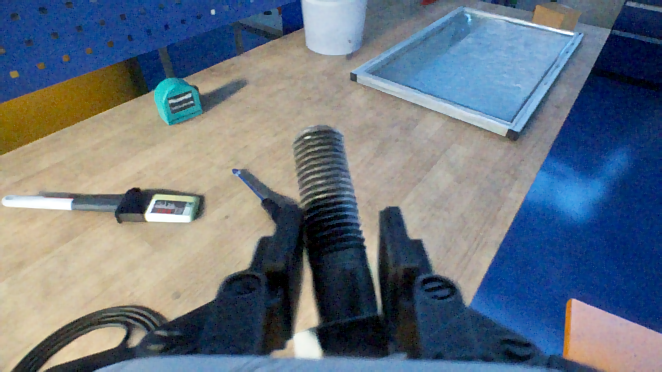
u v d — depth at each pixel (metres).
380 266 0.132
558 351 1.297
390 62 0.937
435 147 0.672
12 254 0.475
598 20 3.186
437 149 0.667
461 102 0.767
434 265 0.480
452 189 0.589
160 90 0.673
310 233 0.140
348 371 0.063
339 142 0.156
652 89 2.793
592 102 2.630
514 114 0.737
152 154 0.635
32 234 0.500
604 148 2.215
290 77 0.861
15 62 0.554
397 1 1.320
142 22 0.680
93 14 0.610
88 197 0.555
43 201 0.514
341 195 0.144
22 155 0.625
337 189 0.145
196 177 0.594
